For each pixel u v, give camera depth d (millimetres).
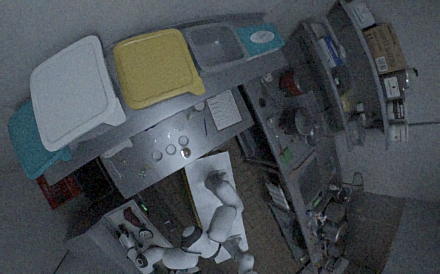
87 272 471
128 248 566
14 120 146
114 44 343
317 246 1581
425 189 496
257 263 2152
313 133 1444
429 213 389
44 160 192
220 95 1092
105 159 751
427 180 483
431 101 402
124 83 299
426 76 391
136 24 330
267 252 2256
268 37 524
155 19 357
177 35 357
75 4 140
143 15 312
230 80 530
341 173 1466
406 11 333
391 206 856
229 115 1110
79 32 211
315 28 867
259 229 2204
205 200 1095
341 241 1771
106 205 871
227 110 1107
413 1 265
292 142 1368
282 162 1301
